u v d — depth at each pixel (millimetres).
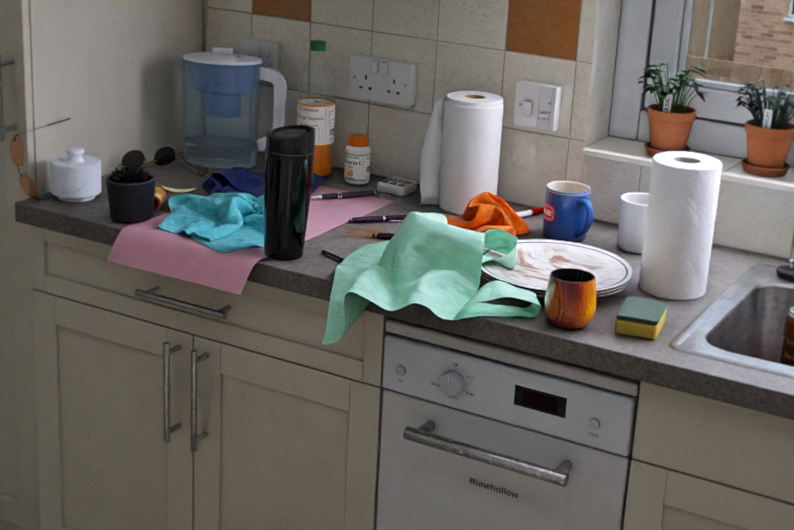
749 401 1978
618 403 2117
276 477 2524
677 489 2112
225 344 2493
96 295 2621
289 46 2955
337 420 2418
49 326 2707
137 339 2597
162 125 2997
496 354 2210
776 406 1959
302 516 2518
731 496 2070
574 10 2612
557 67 2659
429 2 2760
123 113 2875
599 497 2182
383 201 2746
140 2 2851
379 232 2554
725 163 2608
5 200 2730
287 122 3009
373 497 2413
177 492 2650
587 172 2685
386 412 2348
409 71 2792
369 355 2337
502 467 2187
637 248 2503
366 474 2407
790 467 2010
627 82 2724
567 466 2178
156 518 2709
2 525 3086
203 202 2604
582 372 2141
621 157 2626
